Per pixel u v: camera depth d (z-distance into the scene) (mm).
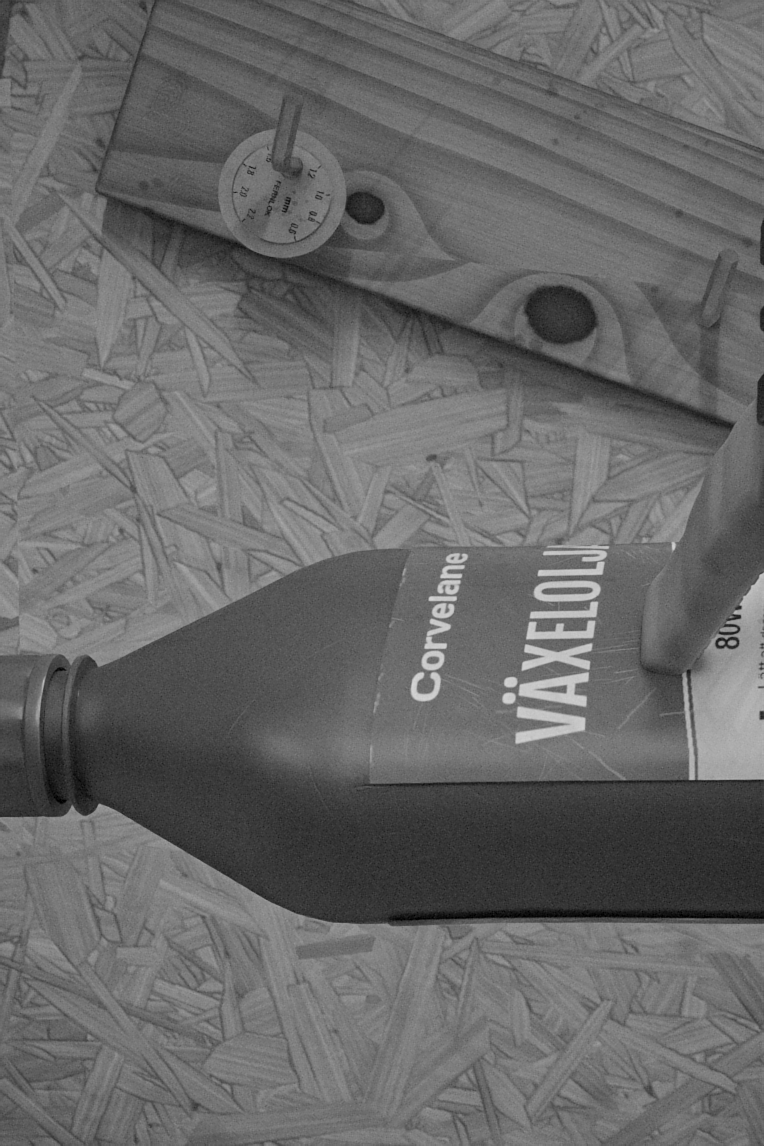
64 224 1034
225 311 1032
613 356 995
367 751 593
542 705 593
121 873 1072
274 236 972
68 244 1035
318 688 603
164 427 1042
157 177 1005
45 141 1030
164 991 1078
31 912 1080
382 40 987
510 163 988
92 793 635
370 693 600
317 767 594
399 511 1036
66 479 1050
